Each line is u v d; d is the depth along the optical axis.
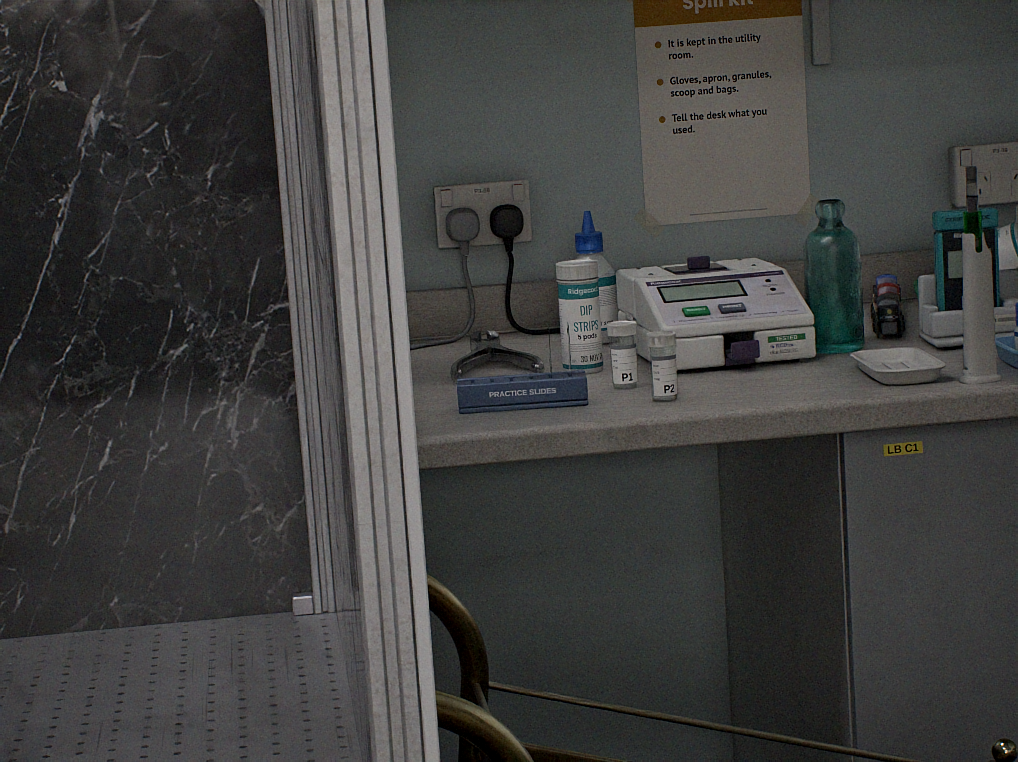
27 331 2.122
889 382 2.362
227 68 2.105
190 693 1.955
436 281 2.893
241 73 2.107
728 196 2.918
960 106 2.936
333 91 0.876
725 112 2.901
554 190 2.892
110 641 2.132
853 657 2.369
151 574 2.171
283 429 2.164
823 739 2.524
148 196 2.115
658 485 2.969
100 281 2.122
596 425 2.279
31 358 2.126
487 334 2.741
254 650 2.071
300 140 2.007
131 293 2.127
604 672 3.000
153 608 2.177
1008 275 2.599
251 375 2.152
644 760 3.025
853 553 2.351
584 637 2.989
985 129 2.945
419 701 0.919
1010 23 2.927
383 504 0.908
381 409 0.898
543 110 2.875
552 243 2.902
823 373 2.461
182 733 1.850
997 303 2.576
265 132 2.118
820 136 2.921
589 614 2.985
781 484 2.619
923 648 2.376
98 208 2.112
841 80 2.913
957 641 2.379
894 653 2.373
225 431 2.158
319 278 1.793
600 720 3.009
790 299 2.551
